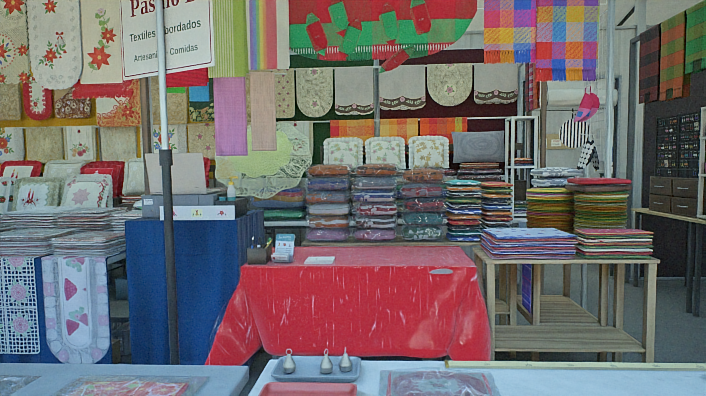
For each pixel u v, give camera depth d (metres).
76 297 2.727
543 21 2.780
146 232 2.668
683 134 4.076
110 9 2.927
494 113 4.826
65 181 4.909
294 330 2.481
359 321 2.473
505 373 1.138
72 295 2.728
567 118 10.477
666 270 5.031
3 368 1.212
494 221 3.058
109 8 2.927
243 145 3.146
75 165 4.973
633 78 4.756
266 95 3.155
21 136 5.110
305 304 2.477
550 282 4.993
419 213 3.124
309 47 2.916
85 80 2.976
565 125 3.171
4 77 3.000
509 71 4.687
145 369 1.193
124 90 2.960
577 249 2.513
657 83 4.265
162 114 1.763
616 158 4.976
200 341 2.696
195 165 2.679
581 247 2.463
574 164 10.542
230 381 1.119
